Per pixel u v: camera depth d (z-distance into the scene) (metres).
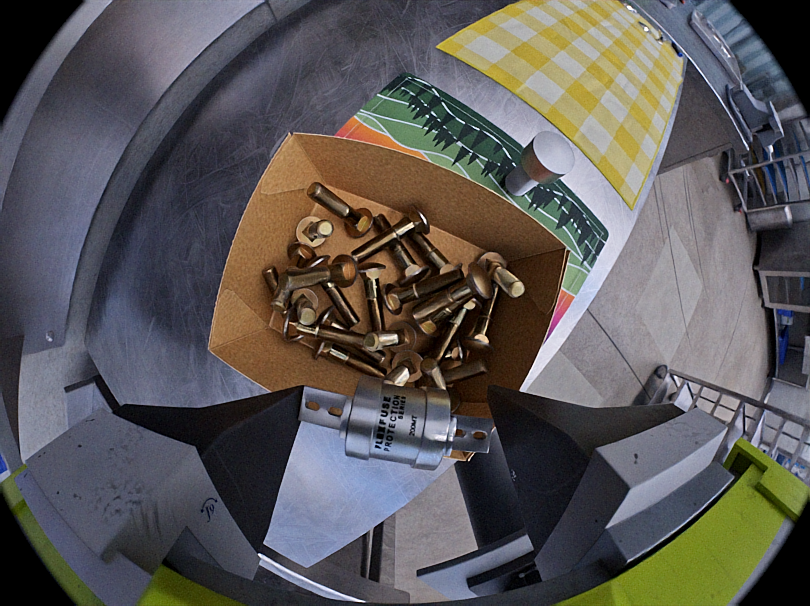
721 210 1.082
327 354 0.184
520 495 0.058
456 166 0.191
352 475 0.212
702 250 1.108
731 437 0.513
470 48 0.178
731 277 1.134
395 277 0.197
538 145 0.127
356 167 0.153
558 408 0.059
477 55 0.179
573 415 0.052
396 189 0.165
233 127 0.182
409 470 0.212
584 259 0.199
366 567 0.351
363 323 0.200
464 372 0.169
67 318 0.164
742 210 1.082
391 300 0.181
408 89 0.183
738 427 0.512
